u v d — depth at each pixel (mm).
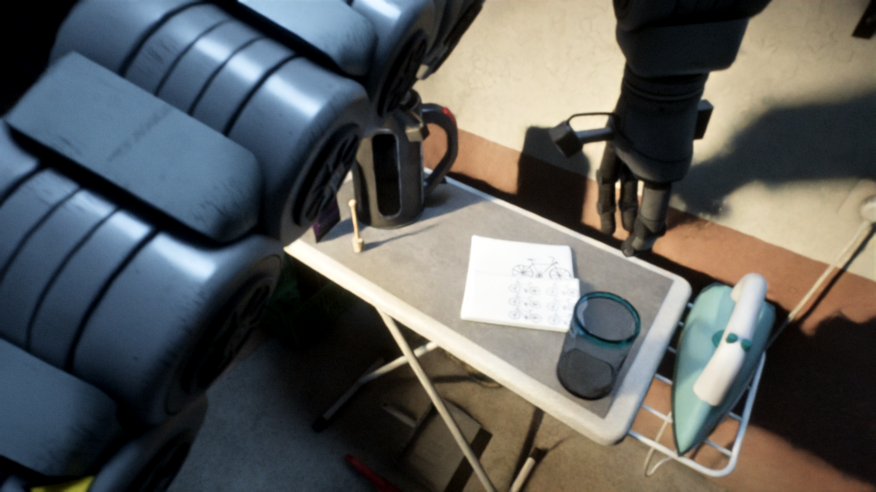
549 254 868
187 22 177
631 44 333
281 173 173
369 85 220
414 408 1603
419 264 859
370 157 826
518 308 766
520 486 1406
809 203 880
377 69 216
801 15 745
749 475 1340
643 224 422
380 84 223
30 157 161
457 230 928
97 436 155
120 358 152
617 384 687
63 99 160
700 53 318
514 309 764
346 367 1714
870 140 778
